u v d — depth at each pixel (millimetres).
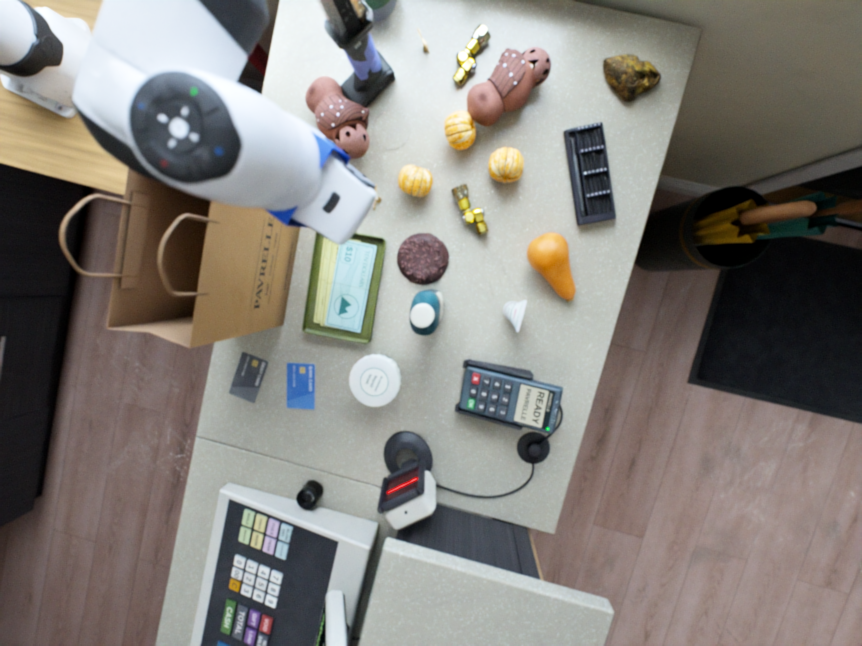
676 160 1333
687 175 1435
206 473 852
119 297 551
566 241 718
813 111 902
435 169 768
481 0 737
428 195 773
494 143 756
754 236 983
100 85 315
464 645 630
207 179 298
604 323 770
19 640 1966
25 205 1462
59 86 832
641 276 1625
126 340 1799
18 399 1609
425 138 764
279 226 708
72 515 1890
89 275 496
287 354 818
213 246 540
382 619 635
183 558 872
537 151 752
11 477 1659
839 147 1019
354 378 748
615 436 1686
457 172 765
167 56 319
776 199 1506
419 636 634
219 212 537
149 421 1823
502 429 800
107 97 312
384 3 706
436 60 751
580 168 738
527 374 738
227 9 322
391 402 811
